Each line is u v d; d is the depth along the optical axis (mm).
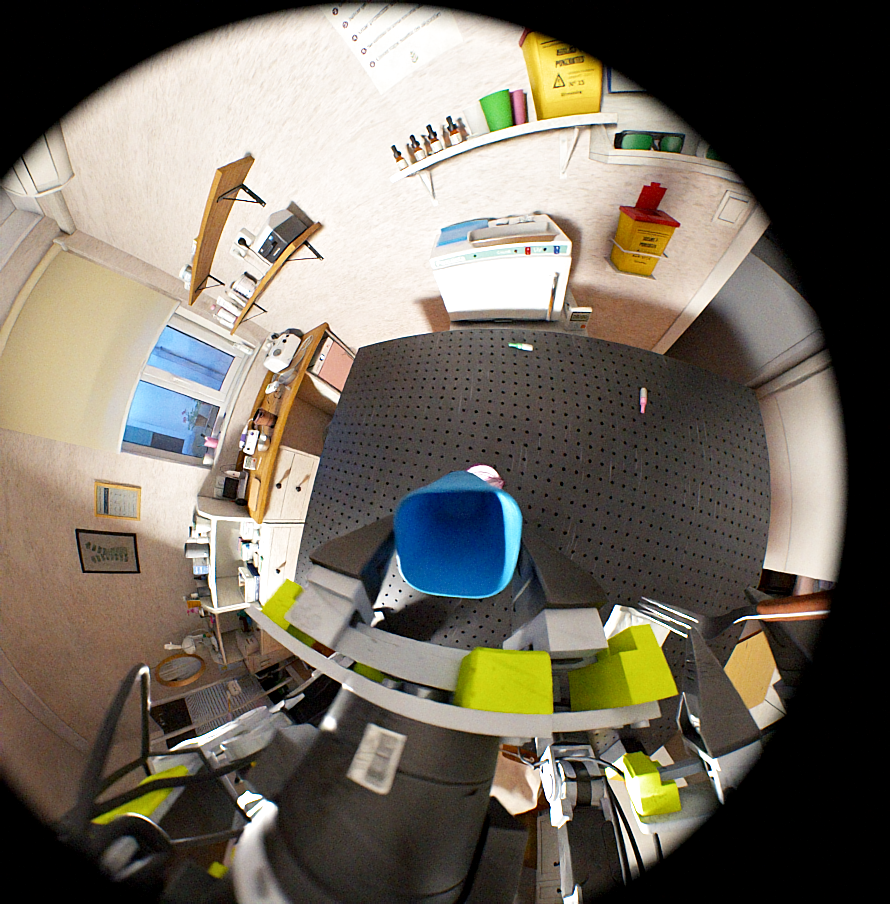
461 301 345
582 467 177
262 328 934
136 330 310
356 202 192
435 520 152
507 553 75
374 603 77
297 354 964
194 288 372
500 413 269
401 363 408
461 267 240
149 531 621
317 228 274
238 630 1146
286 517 1051
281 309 763
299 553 515
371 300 665
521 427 246
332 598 61
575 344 172
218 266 371
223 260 347
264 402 1111
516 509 62
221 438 951
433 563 112
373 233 309
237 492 1016
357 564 66
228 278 464
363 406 455
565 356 189
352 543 81
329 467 488
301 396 1321
